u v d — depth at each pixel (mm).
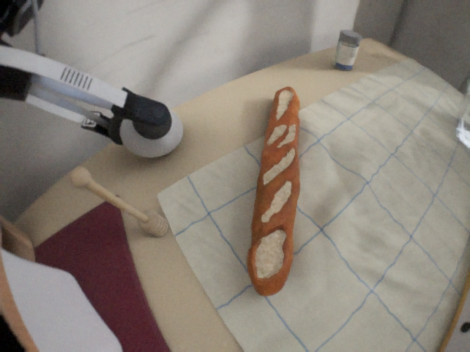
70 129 203
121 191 190
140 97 136
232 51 301
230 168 205
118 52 188
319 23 361
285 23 316
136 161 213
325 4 326
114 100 115
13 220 172
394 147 219
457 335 81
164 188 192
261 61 356
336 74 313
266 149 188
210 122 245
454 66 455
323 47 431
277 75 307
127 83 226
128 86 230
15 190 162
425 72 350
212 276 145
